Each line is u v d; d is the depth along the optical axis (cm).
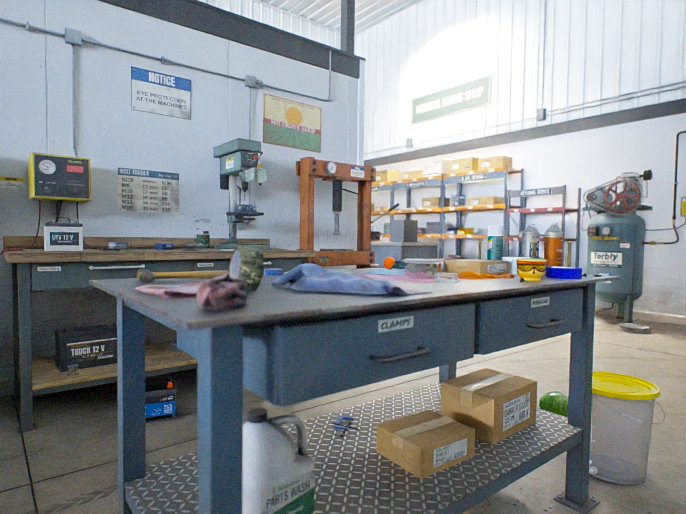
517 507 167.5
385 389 297.3
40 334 288.4
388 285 101.1
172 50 332.0
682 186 548.5
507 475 135.9
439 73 835.0
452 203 763.3
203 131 348.9
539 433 161.6
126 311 124.7
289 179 398.6
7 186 274.5
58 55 288.4
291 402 84.6
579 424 167.5
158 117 327.8
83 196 274.7
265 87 380.4
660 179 566.1
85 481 181.6
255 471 98.5
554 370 345.9
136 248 316.6
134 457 127.6
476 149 775.7
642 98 579.9
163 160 331.2
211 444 76.3
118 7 308.7
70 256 233.2
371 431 161.6
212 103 352.4
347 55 430.4
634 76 586.7
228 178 346.8
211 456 76.4
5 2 270.7
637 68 582.0
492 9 747.1
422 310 106.5
